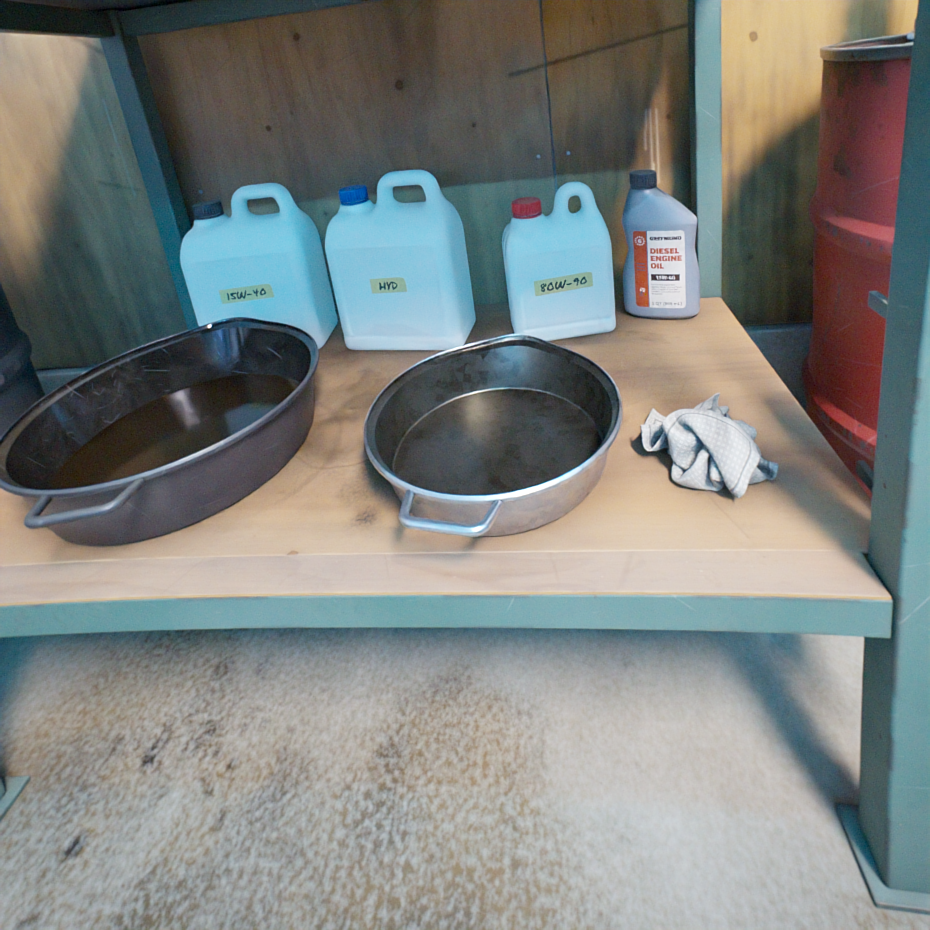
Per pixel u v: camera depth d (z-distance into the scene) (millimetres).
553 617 448
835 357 703
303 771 609
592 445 590
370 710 654
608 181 934
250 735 648
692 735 596
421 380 679
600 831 537
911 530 386
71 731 684
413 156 953
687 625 437
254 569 496
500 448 603
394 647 718
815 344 757
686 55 863
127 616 495
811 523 472
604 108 899
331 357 858
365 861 539
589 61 880
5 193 1051
